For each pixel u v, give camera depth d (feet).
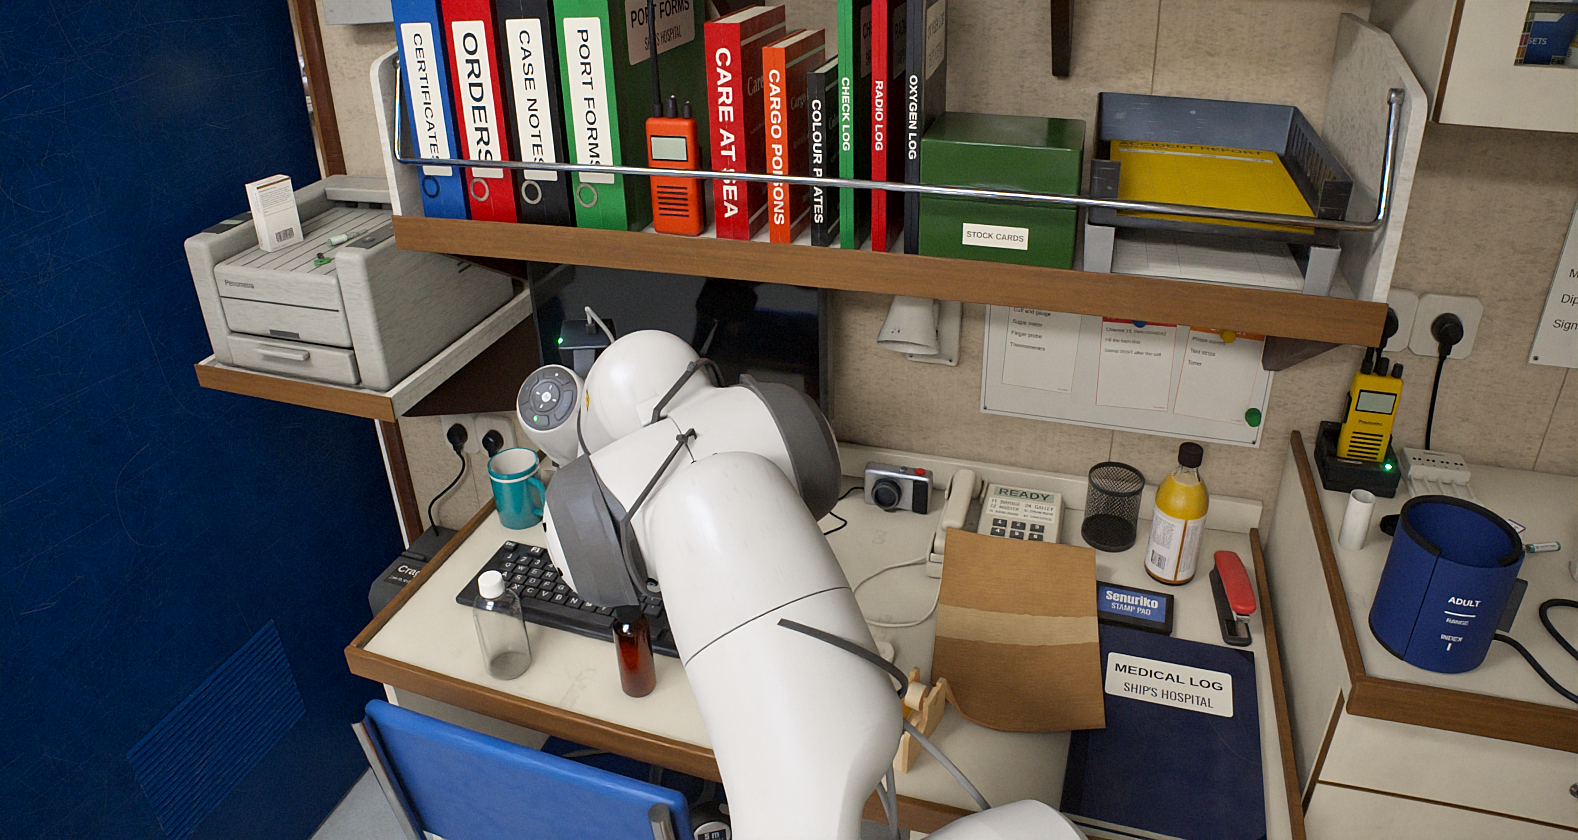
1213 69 3.822
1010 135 3.307
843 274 3.453
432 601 4.317
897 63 3.388
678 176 3.512
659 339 2.390
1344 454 3.947
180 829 4.950
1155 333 4.345
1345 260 3.256
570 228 3.746
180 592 4.874
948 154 3.276
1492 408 3.977
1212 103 3.846
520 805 3.357
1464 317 3.830
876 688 1.703
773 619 1.697
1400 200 2.748
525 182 3.826
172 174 4.584
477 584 4.349
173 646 4.851
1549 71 2.569
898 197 3.646
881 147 3.347
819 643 1.691
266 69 5.078
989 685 3.749
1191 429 4.477
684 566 1.784
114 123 4.239
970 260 3.282
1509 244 3.693
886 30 3.174
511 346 5.219
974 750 3.480
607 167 3.590
